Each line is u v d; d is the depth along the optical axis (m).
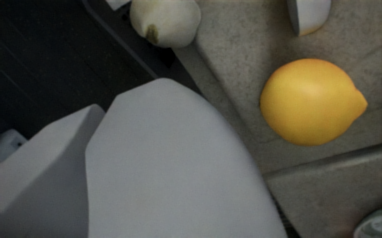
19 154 0.061
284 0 0.191
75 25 1.290
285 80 0.185
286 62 0.221
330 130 0.179
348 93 0.177
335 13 0.191
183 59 0.261
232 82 0.240
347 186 0.338
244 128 0.303
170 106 0.050
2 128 1.866
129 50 1.018
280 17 0.199
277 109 0.187
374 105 0.232
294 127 0.183
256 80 0.235
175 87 0.059
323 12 0.161
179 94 0.054
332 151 0.305
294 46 0.211
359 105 0.183
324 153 0.309
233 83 0.241
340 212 0.373
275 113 0.189
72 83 1.516
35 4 1.250
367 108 0.235
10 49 1.432
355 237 0.366
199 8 0.204
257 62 0.225
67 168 0.052
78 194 0.053
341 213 0.375
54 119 1.723
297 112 0.178
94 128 0.068
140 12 0.183
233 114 0.293
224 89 0.248
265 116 0.202
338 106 0.174
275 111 0.189
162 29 0.181
